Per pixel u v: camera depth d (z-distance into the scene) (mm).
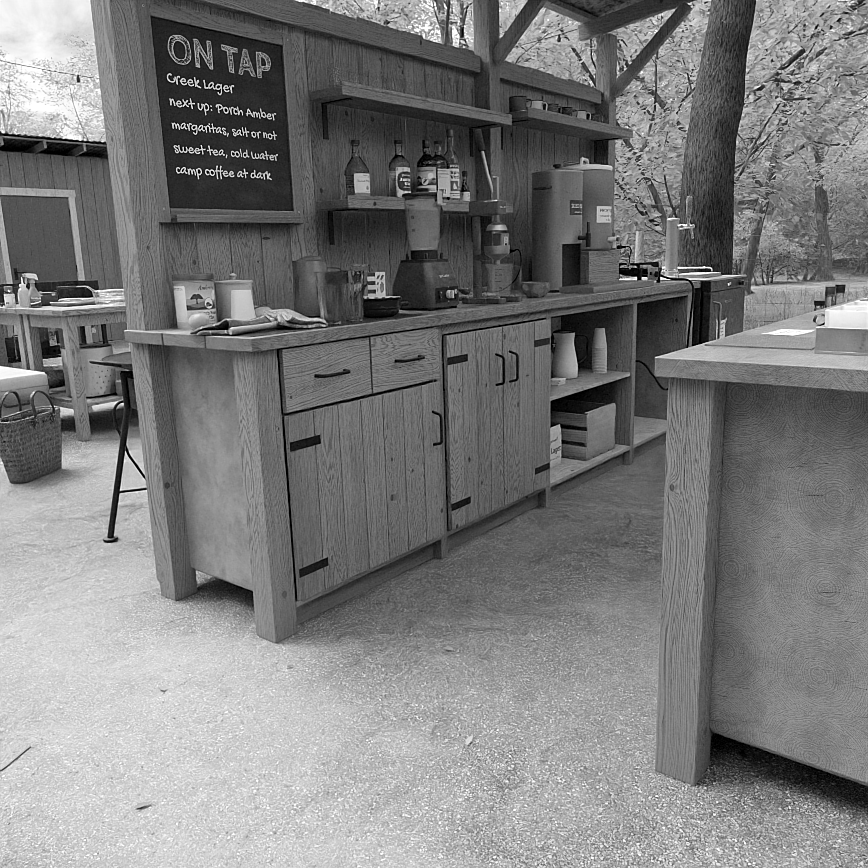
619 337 4082
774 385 1410
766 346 1615
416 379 2709
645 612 2497
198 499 2607
